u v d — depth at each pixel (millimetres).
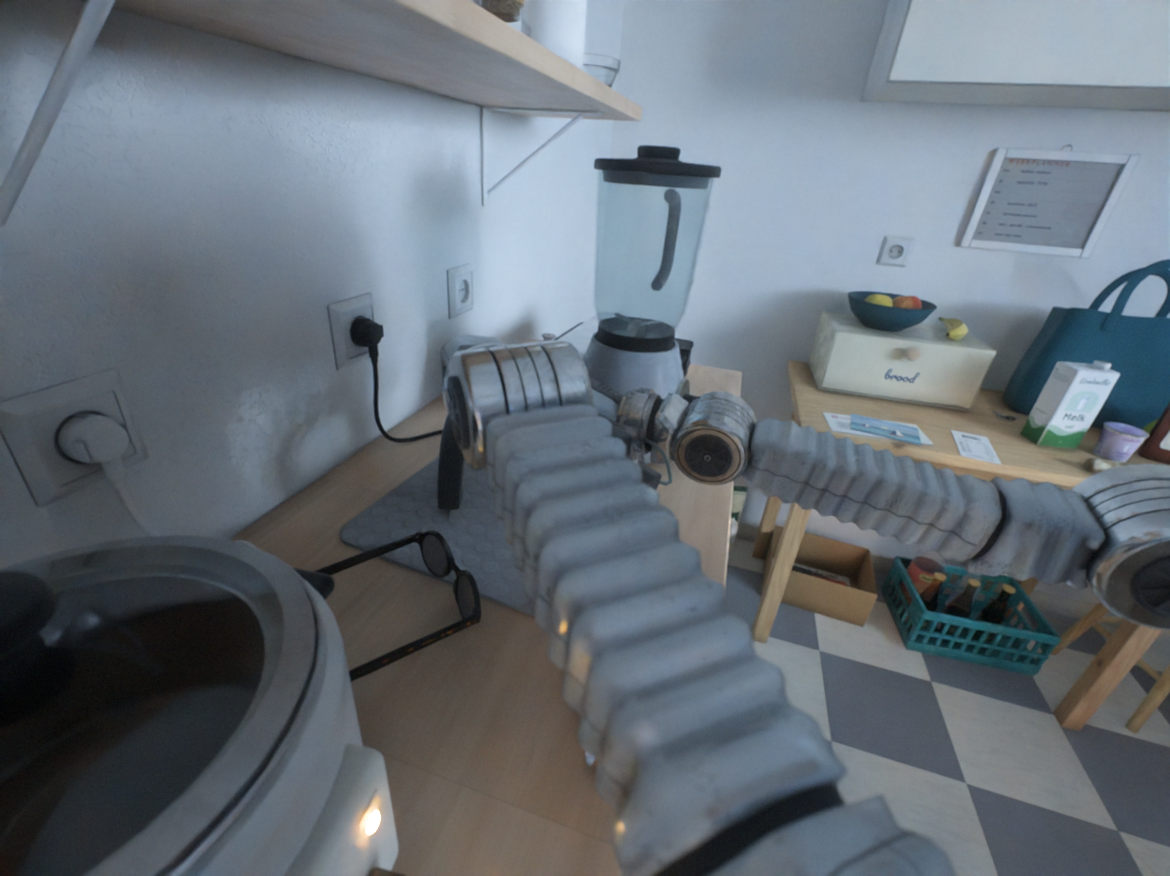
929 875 120
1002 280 1474
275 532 557
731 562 1951
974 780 1283
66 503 399
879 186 1469
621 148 1627
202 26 399
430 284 817
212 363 492
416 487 641
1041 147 1333
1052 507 394
